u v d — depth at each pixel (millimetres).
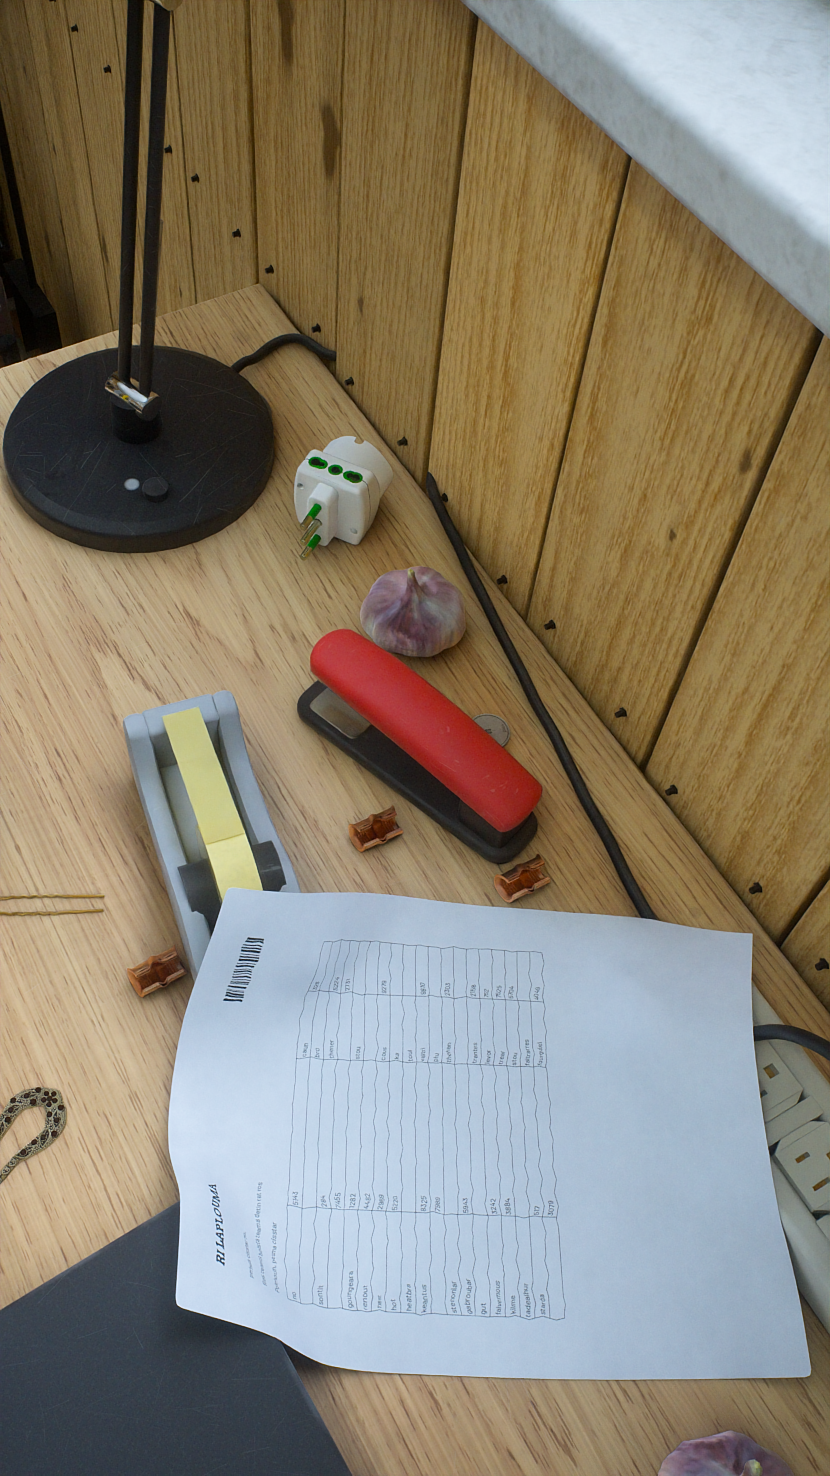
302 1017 625
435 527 806
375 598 731
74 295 1459
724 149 433
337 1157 595
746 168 427
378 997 636
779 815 620
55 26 1133
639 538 632
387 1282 566
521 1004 637
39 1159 591
